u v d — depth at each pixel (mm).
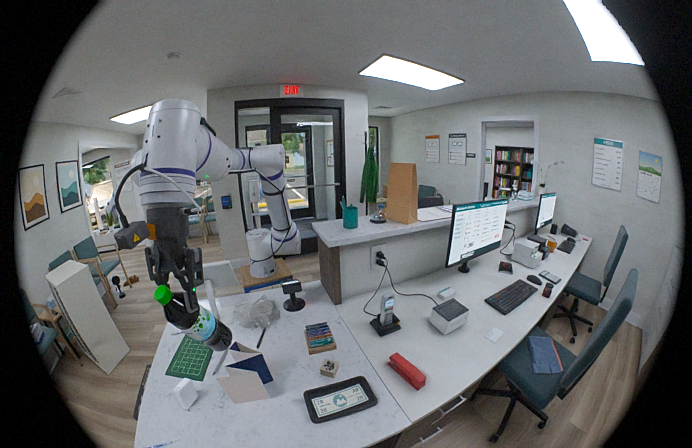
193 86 1800
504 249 1450
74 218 1257
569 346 1055
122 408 559
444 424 745
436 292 1030
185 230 280
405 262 1117
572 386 460
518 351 816
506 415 706
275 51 1492
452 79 2080
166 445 236
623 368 483
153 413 315
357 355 688
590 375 686
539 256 1110
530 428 604
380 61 1802
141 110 1817
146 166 220
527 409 742
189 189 275
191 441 287
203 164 336
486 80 1931
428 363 624
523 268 1146
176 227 261
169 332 683
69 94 520
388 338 762
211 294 811
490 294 952
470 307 883
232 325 803
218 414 405
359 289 1047
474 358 605
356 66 1994
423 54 1596
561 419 533
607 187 1216
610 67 519
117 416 470
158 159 226
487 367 553
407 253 1105
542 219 1493
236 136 2375
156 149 223
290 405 485
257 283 1260
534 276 977
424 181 4343
